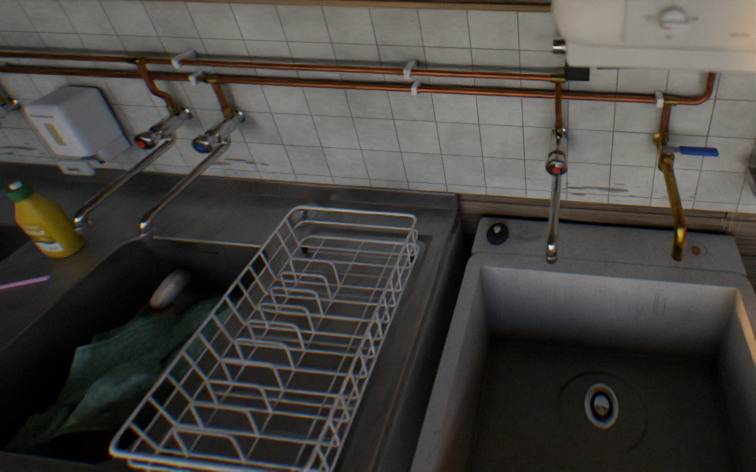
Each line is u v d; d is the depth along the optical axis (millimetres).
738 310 896
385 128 980
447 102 928
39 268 942
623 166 962
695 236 1019
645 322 988
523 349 1061
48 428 762
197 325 933
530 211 1074
